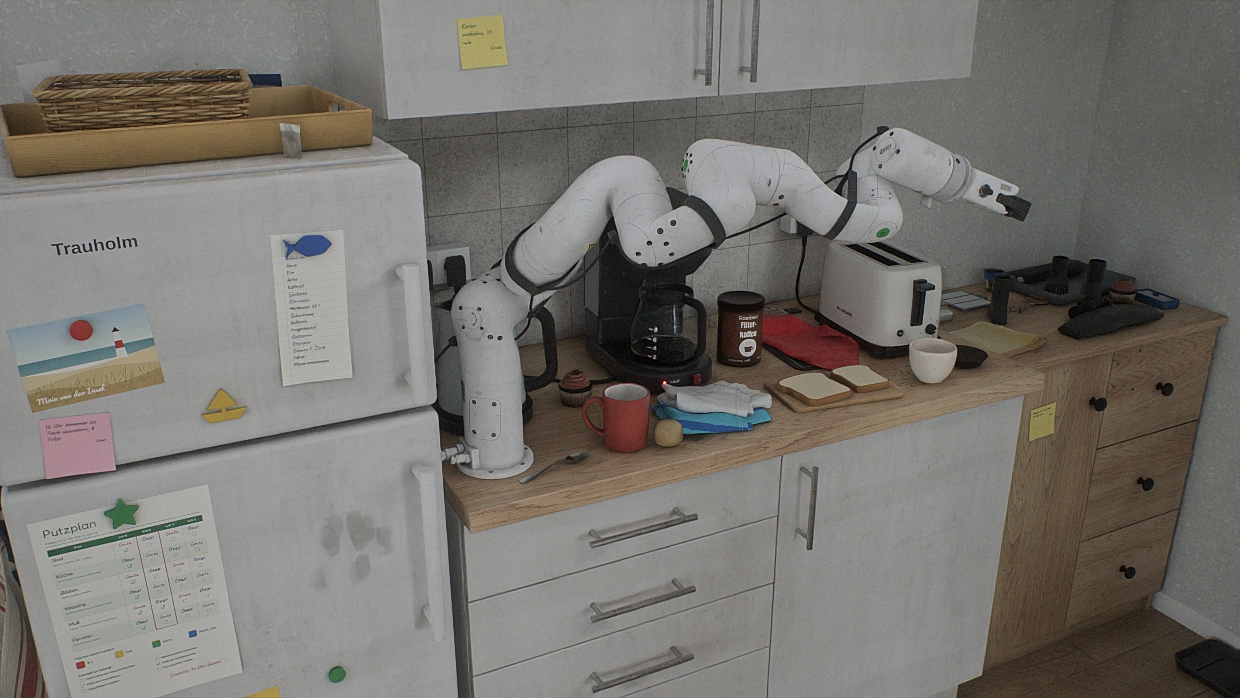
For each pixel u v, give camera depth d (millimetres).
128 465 1341
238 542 1421
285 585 1474
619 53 1762
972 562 2247
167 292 1274
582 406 1938
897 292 2106
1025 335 2375
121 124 1379
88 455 1292
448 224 2064
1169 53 2597
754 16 1811
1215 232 2569
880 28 1991
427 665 1629
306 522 1457
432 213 2042
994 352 2197
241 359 1342
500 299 1591
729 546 1903
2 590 1467
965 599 2278
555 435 1826
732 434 1830
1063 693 2572
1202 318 2547
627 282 2084
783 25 1891
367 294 1391
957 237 2723
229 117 1419
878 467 2016
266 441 1406
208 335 1313
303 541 1464
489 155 2057
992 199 1592
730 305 2073
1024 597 2570
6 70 1653
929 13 2032
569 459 1732
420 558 1561
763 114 2318
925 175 1534
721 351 2125
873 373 2031
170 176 1290
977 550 2241
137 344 1277
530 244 1530
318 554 1481
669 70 1815
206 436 1353
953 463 2113
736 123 2293
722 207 1424
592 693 1866
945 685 2347
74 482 1302
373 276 1386
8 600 1445
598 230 1520
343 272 1366
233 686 1487
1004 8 2546
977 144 2650
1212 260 2588
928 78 2083
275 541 1445
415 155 1989
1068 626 2701
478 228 2096
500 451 1677
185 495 1366
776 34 1890
